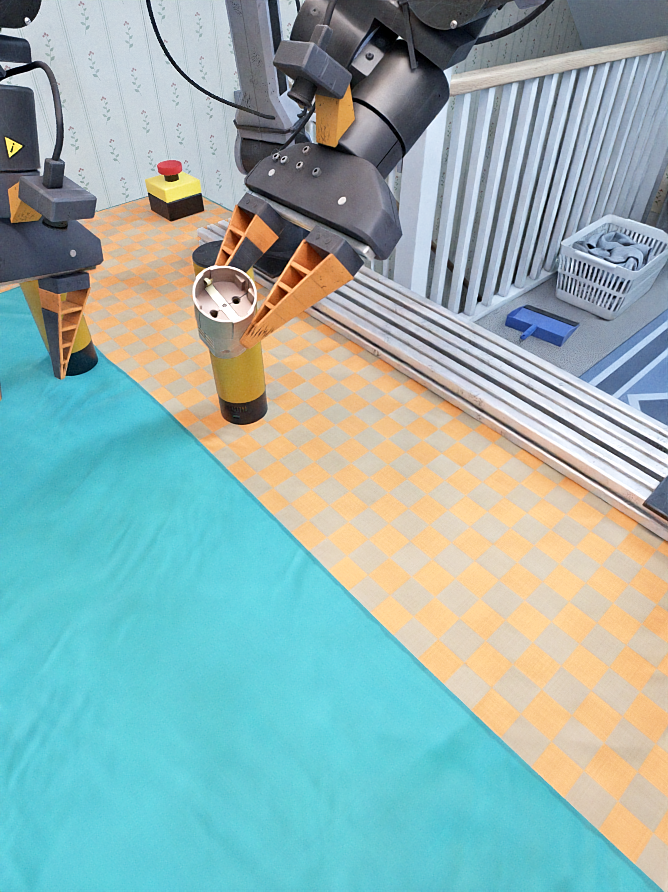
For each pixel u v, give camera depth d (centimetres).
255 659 40.8
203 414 59.6
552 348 219.7
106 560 46.6
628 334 227.4
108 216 95.4
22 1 33.7
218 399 61.3
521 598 44.5
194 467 54.1
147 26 177.4
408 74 36.0
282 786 34.9
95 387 62.6
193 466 54.2
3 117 35.6
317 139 37.9
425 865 31.9
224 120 213.2
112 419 58.9
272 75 61.5
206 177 221.4
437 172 165.4
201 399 61.3
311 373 64.7
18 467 53.9
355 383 63.4
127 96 185.4
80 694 38.8
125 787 34.7
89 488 52.2
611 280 228.4
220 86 204.8
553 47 318.3
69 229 44.0
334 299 70.6
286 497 51.7
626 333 227.9
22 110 36.4
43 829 32.9
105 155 191.3
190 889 31.0
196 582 45.3
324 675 40.0
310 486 52.7
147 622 42.7
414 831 33.2
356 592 44.9
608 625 42.8
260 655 41.0
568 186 231.0
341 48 36.2
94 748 36.3
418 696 39.0
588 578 45.8
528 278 253.2
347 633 42.3
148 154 201.1
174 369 65.1
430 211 173.1
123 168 197.9
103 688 39.1
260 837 32.9
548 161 208.7
